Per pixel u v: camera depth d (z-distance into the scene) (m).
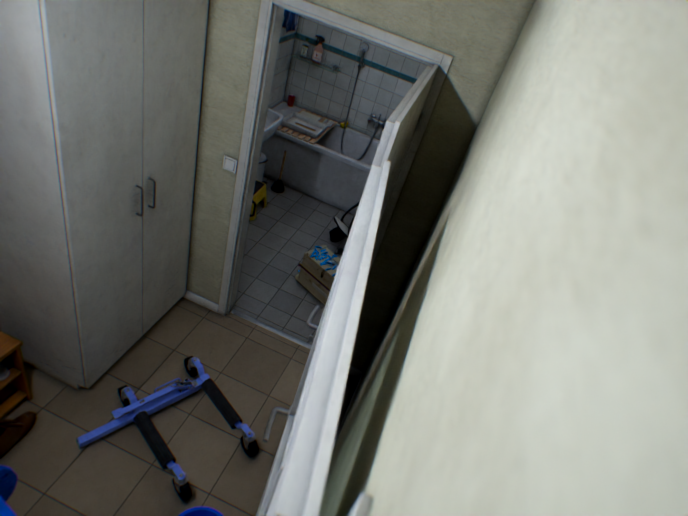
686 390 0.097
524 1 1.787
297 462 0.512
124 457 2.390
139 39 1.833
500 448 0.184
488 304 0.317
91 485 2.252
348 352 0.632
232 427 2.577
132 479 2.322
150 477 2.351
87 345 2.375
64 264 2.035
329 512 0.900
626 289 0.140
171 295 3.064
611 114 0.228
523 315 0.229
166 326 3.080
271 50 2.232
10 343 2.197
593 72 0.305
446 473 0.242
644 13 0.246
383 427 0.620
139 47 1.852
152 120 2.122
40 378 2.586
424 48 1.974
